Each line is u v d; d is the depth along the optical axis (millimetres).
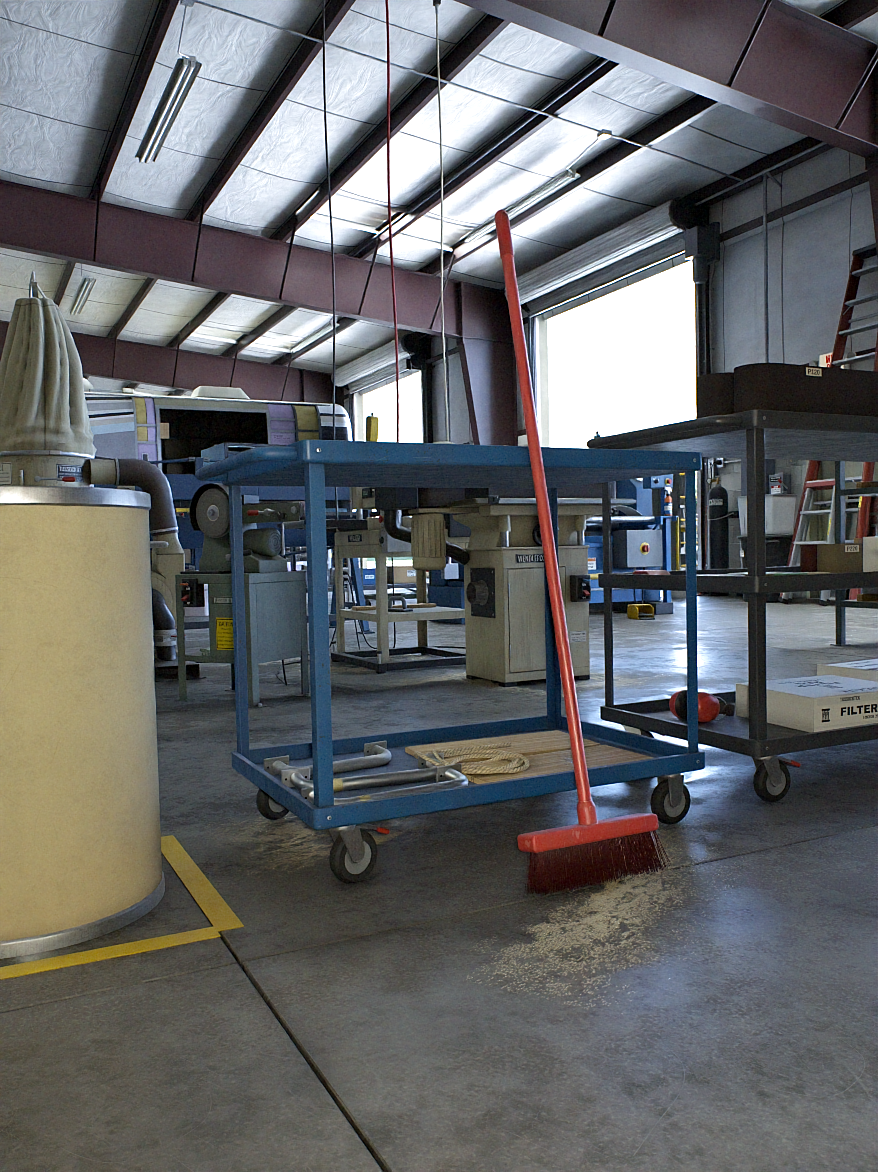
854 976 1334
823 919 1539
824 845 1914
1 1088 1100
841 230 9876
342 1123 1019
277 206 12766
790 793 2318
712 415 2327
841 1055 1129
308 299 13888
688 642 2046
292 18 8457
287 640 3985
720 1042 1166
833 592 10147
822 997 1275
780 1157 944
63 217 12384
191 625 6635
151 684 1687
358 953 1452
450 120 10119
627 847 1721
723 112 9595
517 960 1414
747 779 2466
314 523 1666
